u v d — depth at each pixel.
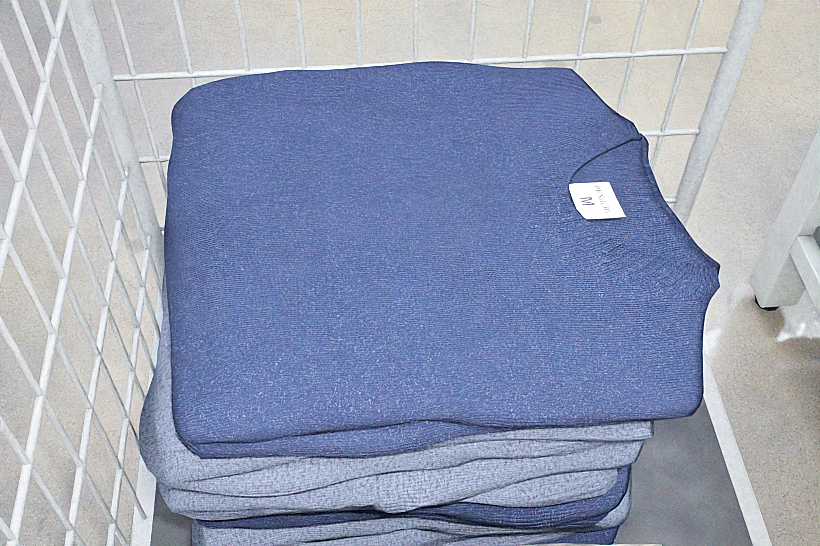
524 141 0.685
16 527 0.562
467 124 0.696
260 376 0.556
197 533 0.733
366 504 0.605
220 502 0.600
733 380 1.180
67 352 1.198
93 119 0.789
